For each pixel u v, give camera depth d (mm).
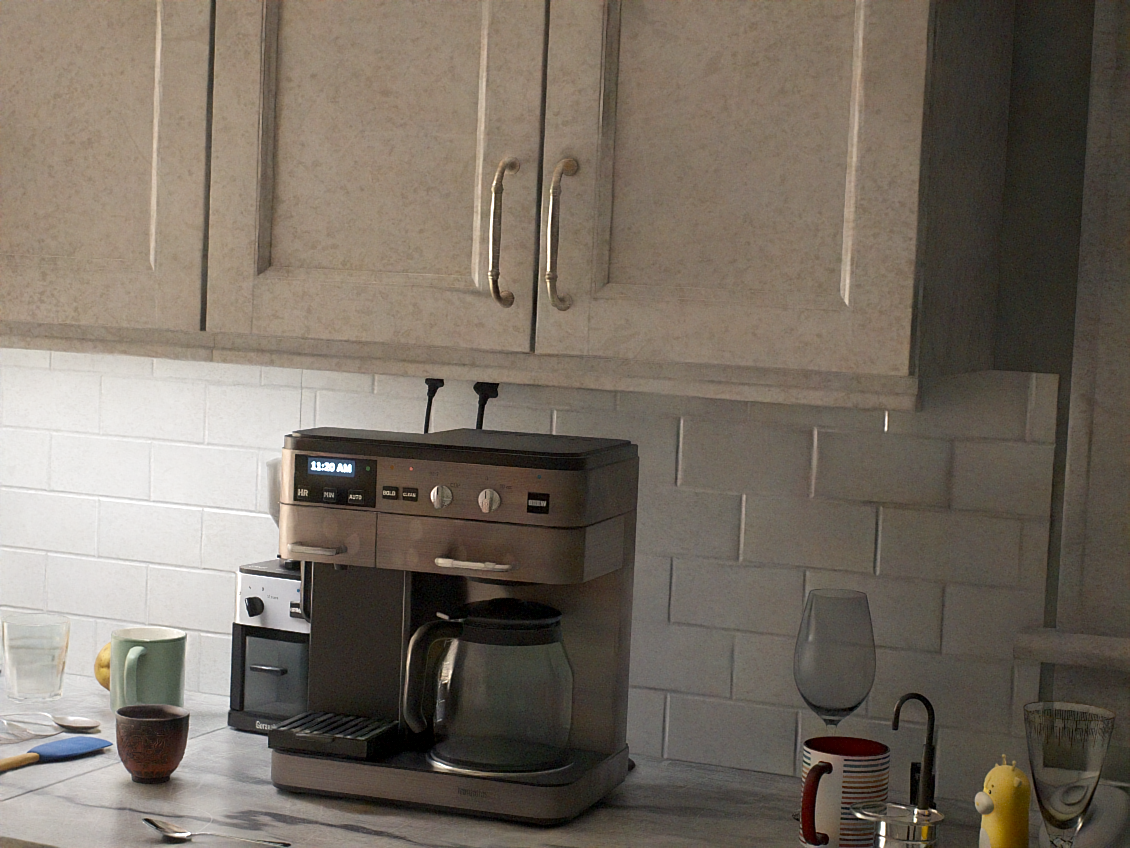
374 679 2238
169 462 2648
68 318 2306
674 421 2381
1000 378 2235
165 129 2245
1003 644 2249
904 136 1934
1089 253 2178
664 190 2037
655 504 2396
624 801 2209
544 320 2085
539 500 2060
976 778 2268
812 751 2054
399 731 2203
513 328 2098
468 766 2115
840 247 1972
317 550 2109
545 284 2082
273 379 2583
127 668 2412
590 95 2053
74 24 2293
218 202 2224
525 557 2070
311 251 2193
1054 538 2229
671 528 2389
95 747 2307
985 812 1866
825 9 1965
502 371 2126
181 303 2248
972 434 2250
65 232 2312
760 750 2362
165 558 2658
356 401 2539
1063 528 2205
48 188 2317
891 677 2299
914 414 2273
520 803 2087
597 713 2221
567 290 2073
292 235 2200
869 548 2300
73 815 2063
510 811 2091
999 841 1860
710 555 2373
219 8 2211
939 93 1961
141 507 2668
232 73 2209
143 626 2677
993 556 2248
